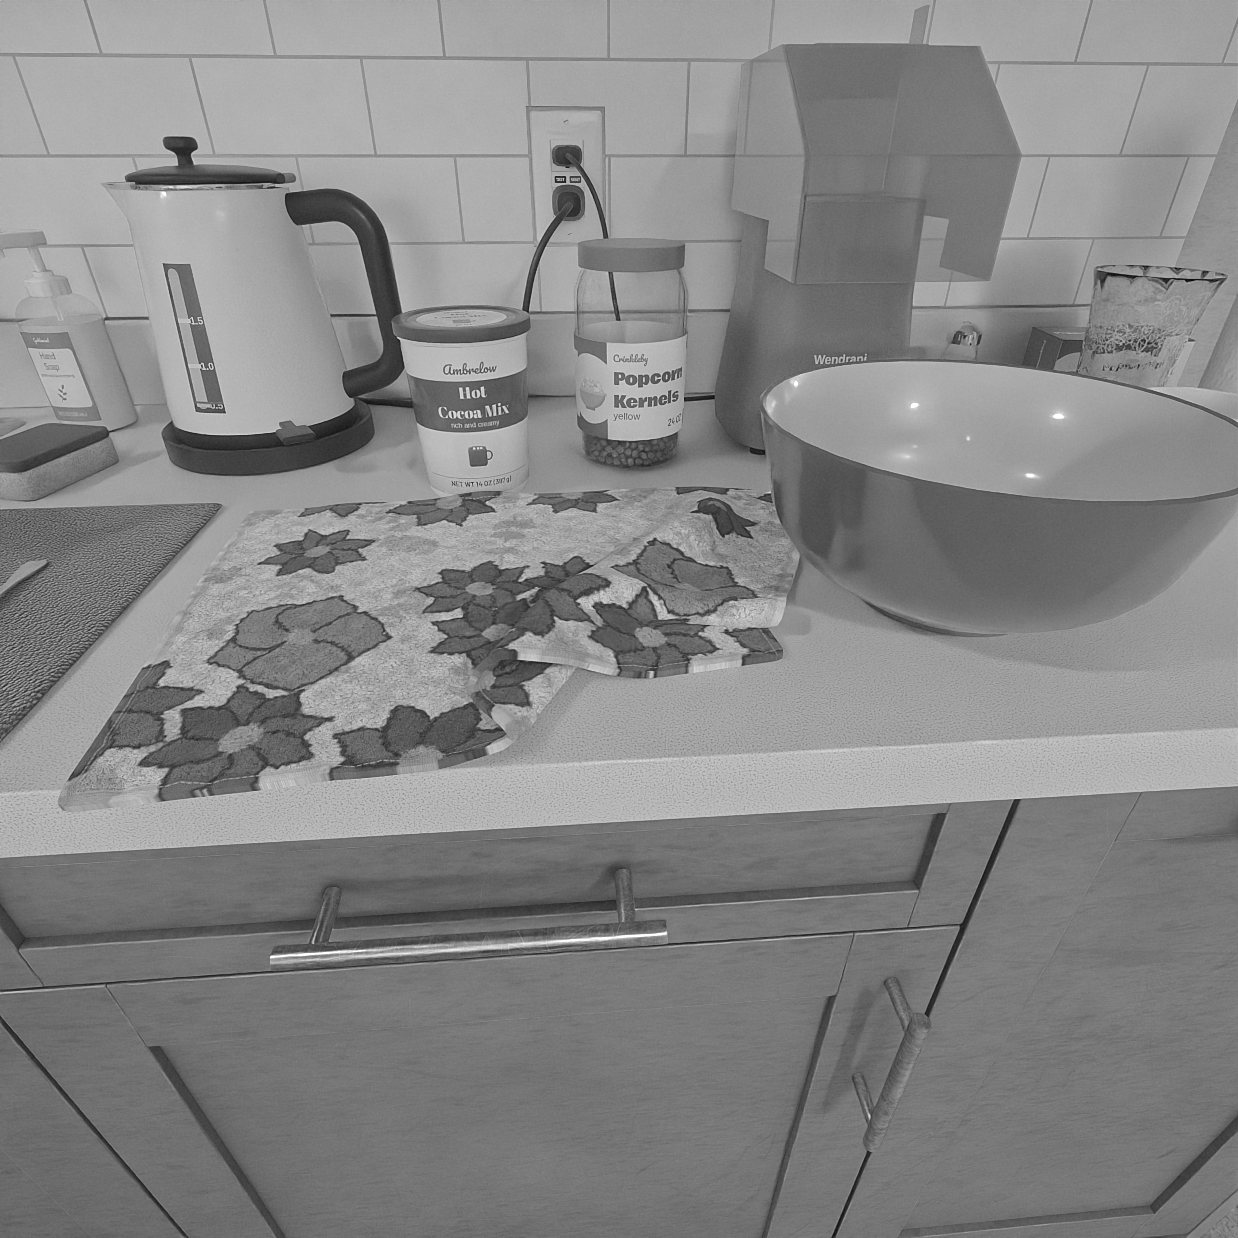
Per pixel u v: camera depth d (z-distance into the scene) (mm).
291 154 697
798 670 381
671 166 725
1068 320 814
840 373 488
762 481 604
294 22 645
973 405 498
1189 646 399
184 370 584
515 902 427
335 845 379
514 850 403
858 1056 542
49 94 659
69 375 673
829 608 433
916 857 433
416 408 540
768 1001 506
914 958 476
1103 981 525
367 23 649
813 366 606
